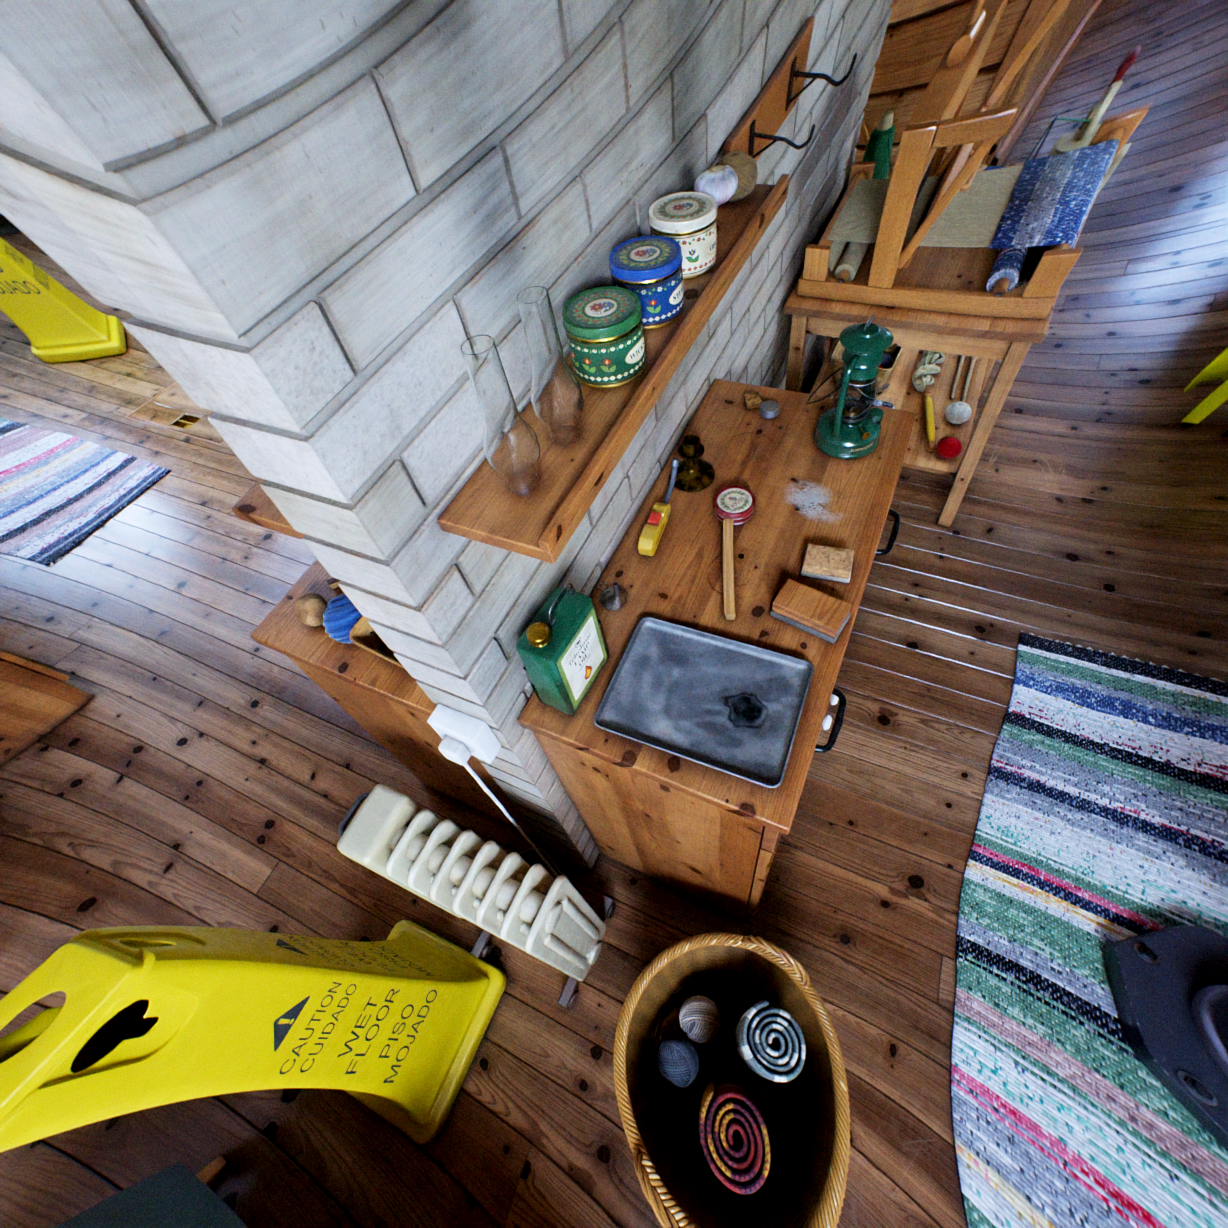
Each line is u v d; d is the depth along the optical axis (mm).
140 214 360
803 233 1690
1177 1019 1272
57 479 2780
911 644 1809
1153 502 1982
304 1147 1353
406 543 616
